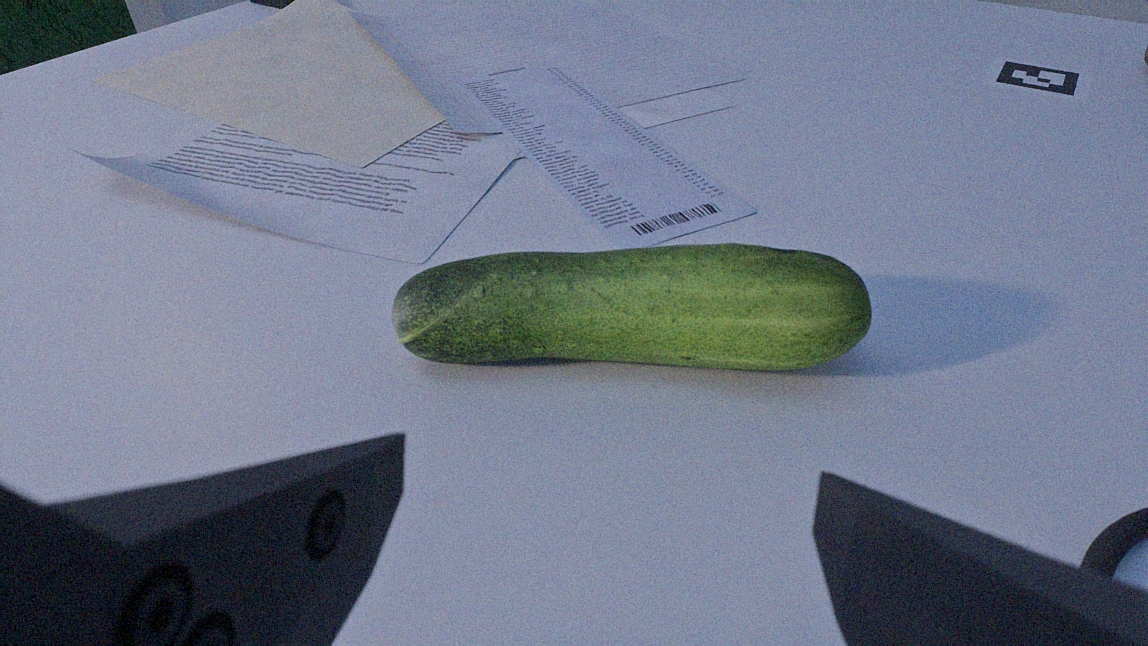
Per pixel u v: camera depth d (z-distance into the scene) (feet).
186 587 0.199
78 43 12.269
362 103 1.530
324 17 2.041
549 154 1.322
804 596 0.636
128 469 0.765
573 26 1.919
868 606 0.284
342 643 0.611
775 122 1.421
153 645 0.187
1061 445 0.763
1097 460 0.746
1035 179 1.220
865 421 0.797
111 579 0.173
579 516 0.707
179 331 0.947
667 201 1.182
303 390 0.855
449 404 0.831
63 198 1.242
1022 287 0.982
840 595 0.307
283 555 0.247
